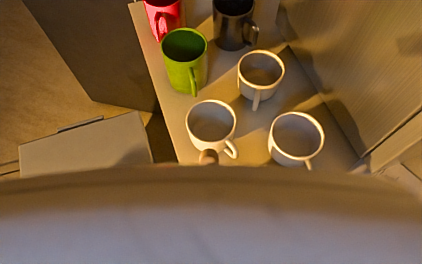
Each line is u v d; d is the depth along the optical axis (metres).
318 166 0.492
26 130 1.544
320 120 0.532
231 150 0.483
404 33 0.330
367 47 0.390
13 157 1.475
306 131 0.493
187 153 0.504
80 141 0.833
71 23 1.071
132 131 0.846
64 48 1.220
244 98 0.555
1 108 1.607
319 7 0.463
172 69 0.499
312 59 0.528
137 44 1.092
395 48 0.347
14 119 1.575
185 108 0.546
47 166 0.799
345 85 0.460
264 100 0.553
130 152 0.816
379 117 0.409
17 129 1.547
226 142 0.453
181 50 0.556
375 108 0.412
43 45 1.814
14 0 1.997
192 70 0.484
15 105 1.616
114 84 1.388
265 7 0.667
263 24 0.643
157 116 1.579
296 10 0.529
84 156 0.812
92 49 1.183
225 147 0.482
